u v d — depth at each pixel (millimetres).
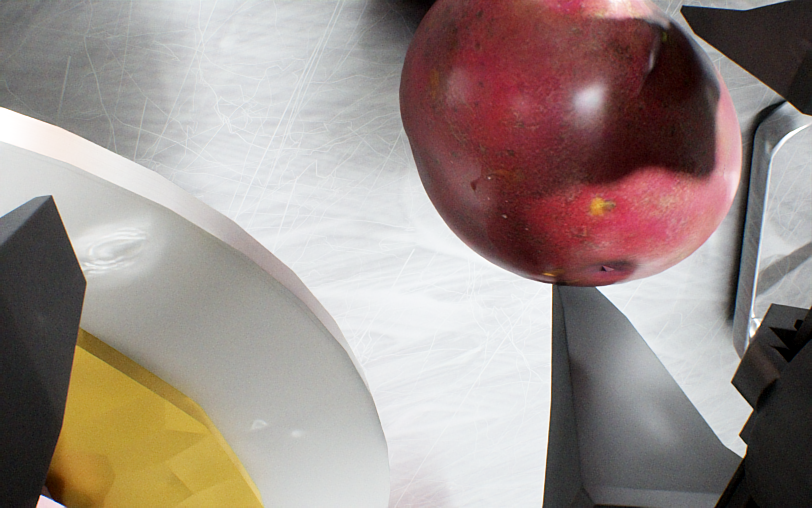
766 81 271
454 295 446
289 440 250
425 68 316
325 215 397
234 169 372
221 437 241
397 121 377
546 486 316
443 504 552
